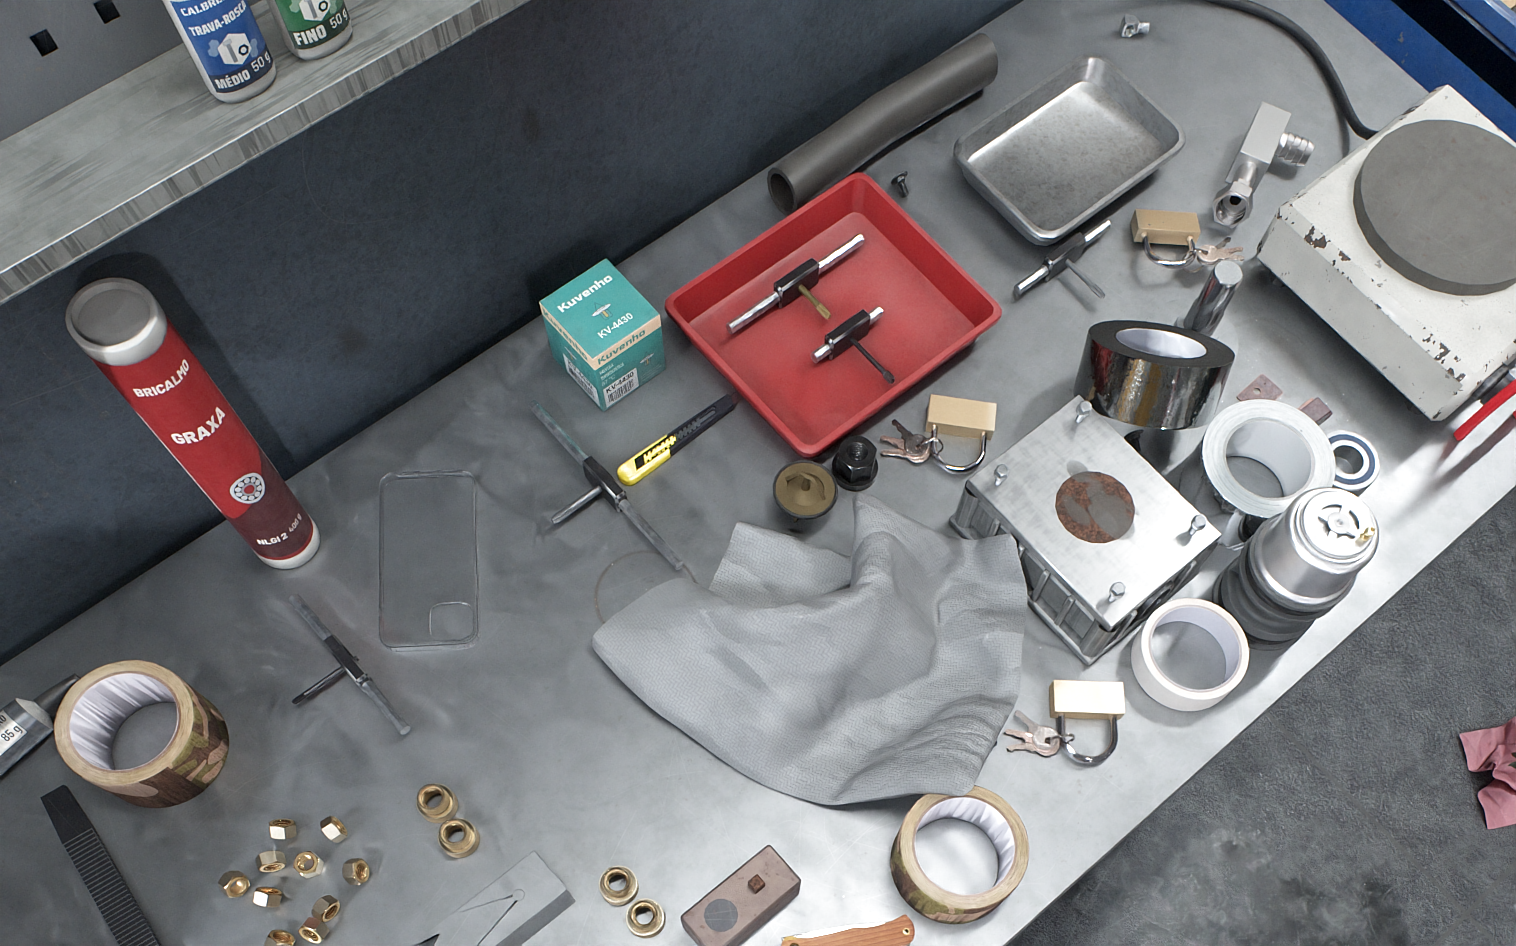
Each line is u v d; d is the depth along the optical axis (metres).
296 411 0.830
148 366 0.619
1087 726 0.845
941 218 0.951
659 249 0.924
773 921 0.792
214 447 0.693
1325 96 1.013
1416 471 0.922
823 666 0.780
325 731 0.803
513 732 0.813
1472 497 0.919
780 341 0.906
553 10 0.721
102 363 0.613
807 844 0.808
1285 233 0.904
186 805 0.783
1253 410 0.868
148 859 0.772
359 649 0.820
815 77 0.936
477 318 0.883
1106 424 0.841
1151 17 1.022
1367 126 1.008
